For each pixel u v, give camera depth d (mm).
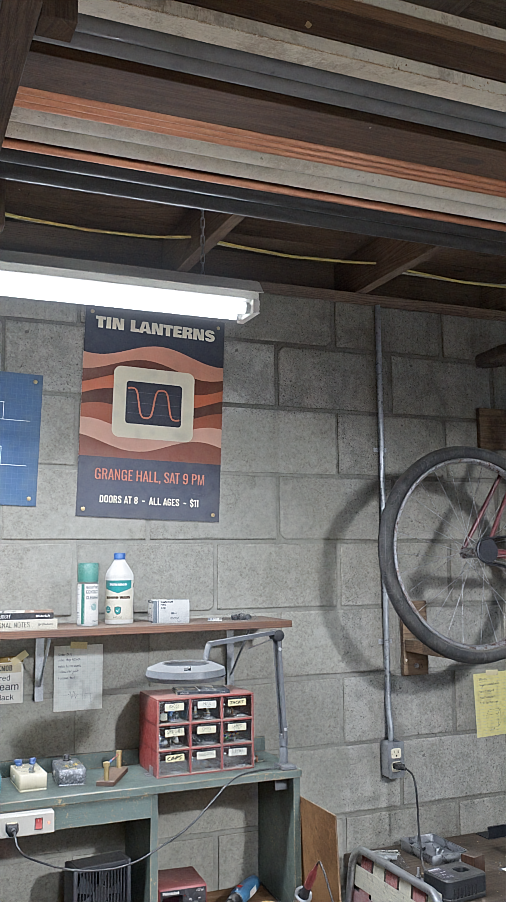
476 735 2804
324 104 1191
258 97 1152
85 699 2335
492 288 3147
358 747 2636
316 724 2591
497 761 2823
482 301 3198
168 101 1154
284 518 2630
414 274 2837
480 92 1139
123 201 2435
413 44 1095
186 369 2558
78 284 1828
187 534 2505
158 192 1458
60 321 2437
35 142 1290
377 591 2725
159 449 2497
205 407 2567
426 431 2865
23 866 2230
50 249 2604
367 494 2751
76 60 1059
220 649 2503
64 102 1163
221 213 2250
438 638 2369
